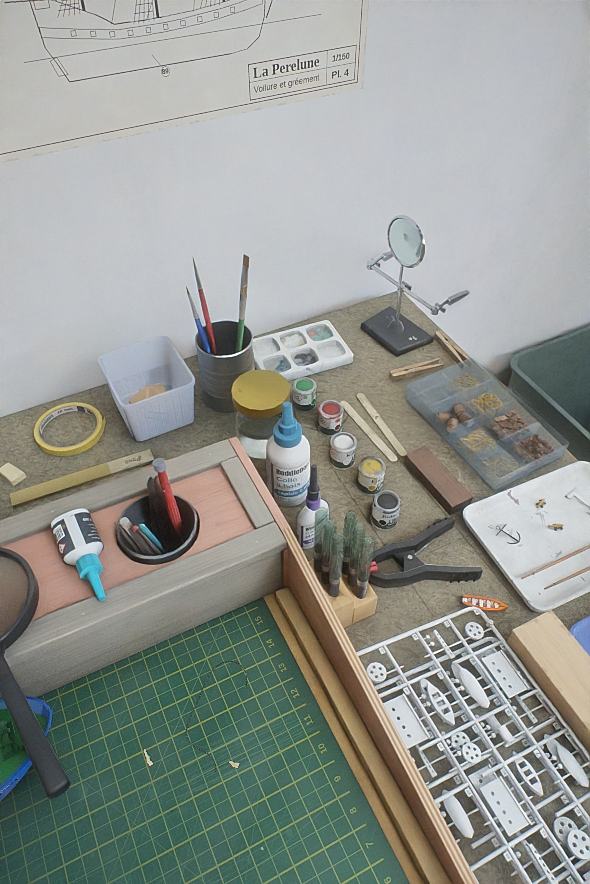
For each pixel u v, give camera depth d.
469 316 1.152
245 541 0.575
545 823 0.518
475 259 1.059
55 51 0.600
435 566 0.654
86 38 0.605
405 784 0.496
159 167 0.719
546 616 0.600
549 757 0.551
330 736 0.550
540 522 0.708
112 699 0.571
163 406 0.807
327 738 0.549
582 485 0.741
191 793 0.521
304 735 0.551
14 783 0.494
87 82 0.629
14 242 0.701
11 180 0.658
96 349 0.840
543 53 0.851
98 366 0.859
